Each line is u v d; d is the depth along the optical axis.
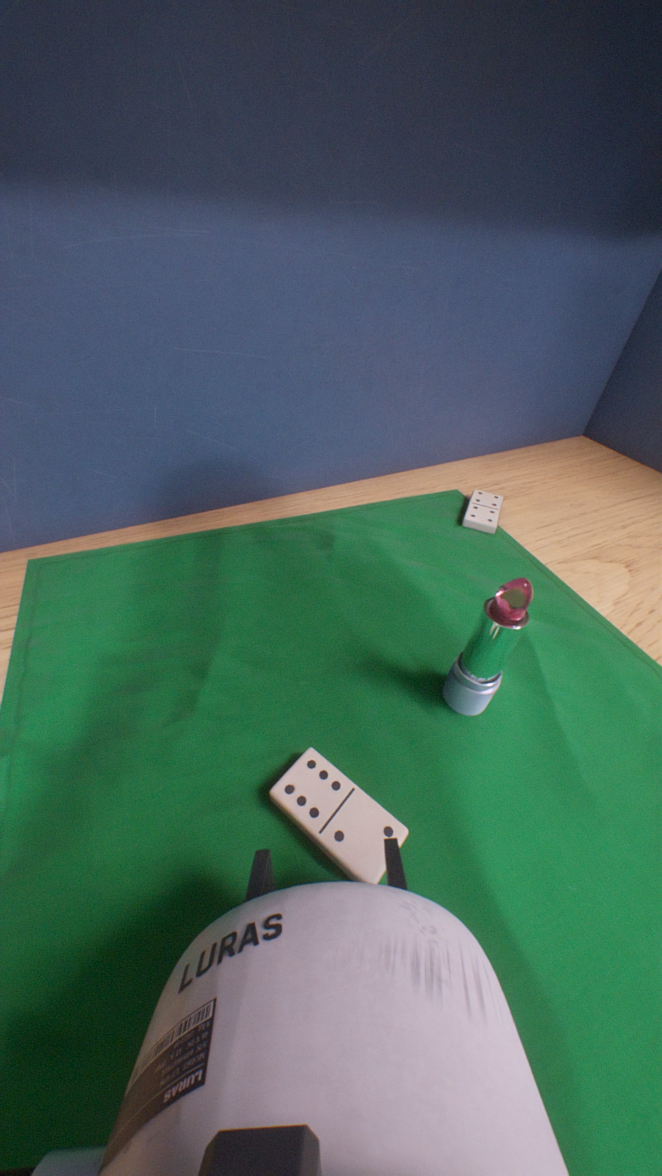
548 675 0.213
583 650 0.227
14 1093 0.105
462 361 0.322
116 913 0.132
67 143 0.167
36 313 0.194
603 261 0.325
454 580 0.263
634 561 0.293
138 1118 0.064
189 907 0.134
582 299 0.339
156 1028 0.078
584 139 0.260
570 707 0.200
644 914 0.142
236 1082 0.062
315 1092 0.059
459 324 0.301
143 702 0.186
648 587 0.272
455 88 0.214
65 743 0.170
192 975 0.082
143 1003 0.118
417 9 0.190
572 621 0.243
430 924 0.087
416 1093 0.059
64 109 0.162
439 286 0.276
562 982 0.128
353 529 0.296
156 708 0.184
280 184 0.206
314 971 0.074
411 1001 0.071
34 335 0.198
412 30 0.193
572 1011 0.123
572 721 0.194
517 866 0.149
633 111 0.264
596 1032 0.120
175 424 0.253
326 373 0.277
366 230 0.236
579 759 0.181
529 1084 0.069
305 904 0.088
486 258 0.279
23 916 0.130
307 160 0.205
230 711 0.186
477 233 0.266
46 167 0.169
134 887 0.137
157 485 0.272
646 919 0.141
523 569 0.276
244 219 0.208
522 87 0.228
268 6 0.169
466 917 0.138
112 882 0.138
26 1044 0.111
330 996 0.071
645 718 0.198
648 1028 0.122
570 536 0.310
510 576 0.269
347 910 0.086
